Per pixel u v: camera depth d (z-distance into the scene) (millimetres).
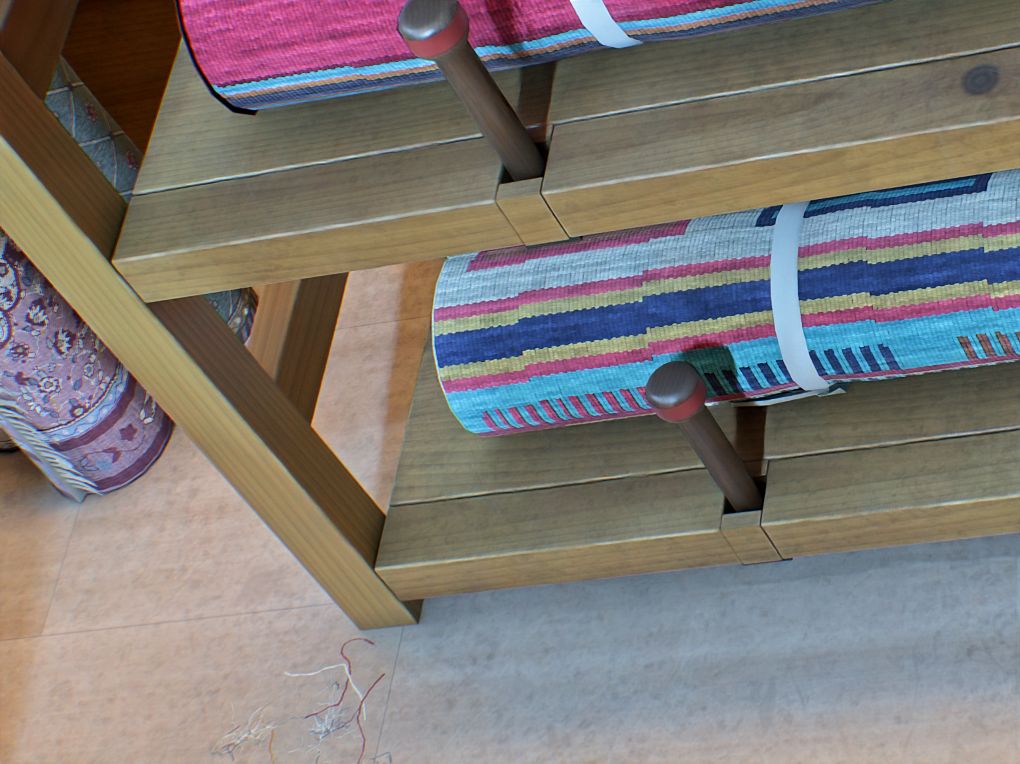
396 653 1933
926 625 1798
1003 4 1528
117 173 1963
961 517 1770
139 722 1975
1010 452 1767
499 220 1586
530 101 1612
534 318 1828
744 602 1858
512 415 1858
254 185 1650
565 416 1853
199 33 1617
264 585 2012
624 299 1809
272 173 1651
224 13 1609
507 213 1580
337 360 2123
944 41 1527
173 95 1726
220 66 1625
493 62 1600
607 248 1834
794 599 1845
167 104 1723
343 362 2120
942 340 1754
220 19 1611
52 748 1988
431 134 1624
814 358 1785
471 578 1886
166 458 2123
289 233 1616
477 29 1575
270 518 1853
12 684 2038
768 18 1555
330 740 1907
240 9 1606
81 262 1656
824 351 1779
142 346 1716
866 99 1521
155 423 2120
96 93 2221
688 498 1834
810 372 1794
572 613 1901
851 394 1840
